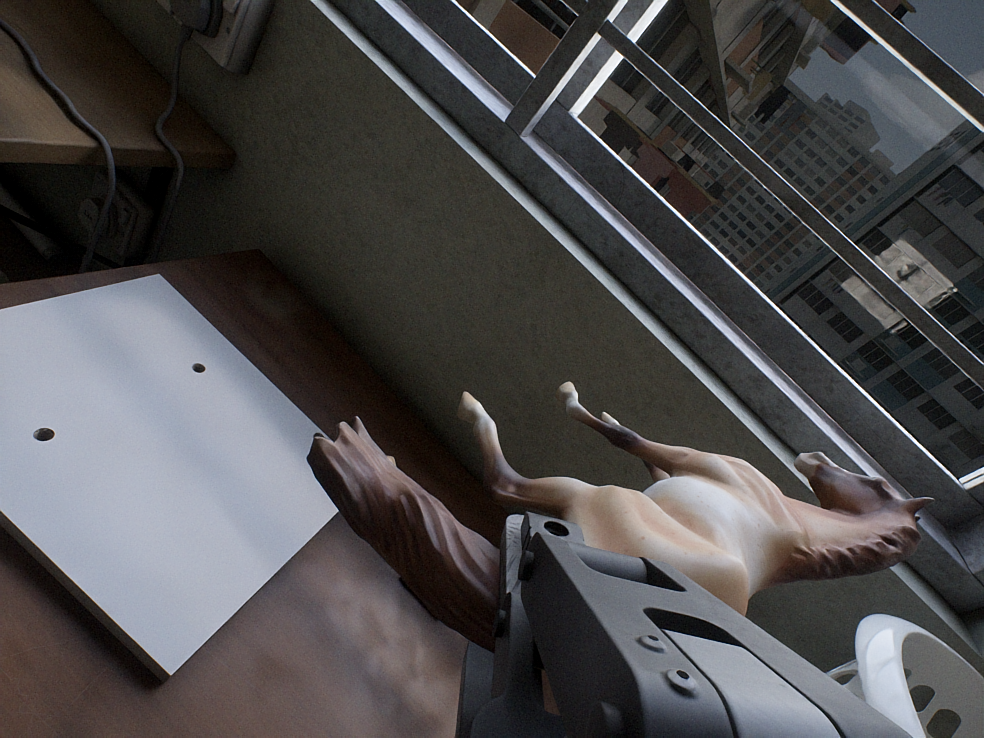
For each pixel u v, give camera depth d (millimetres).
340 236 583
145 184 696
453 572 119
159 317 445
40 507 306
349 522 131
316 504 420
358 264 584
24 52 497
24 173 810
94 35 589
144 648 293
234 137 604
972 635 456
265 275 588
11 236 770
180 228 693
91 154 477
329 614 384
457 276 535
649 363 478
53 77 499
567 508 161
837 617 477
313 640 365
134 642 293
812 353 520
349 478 131
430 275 548
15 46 495
